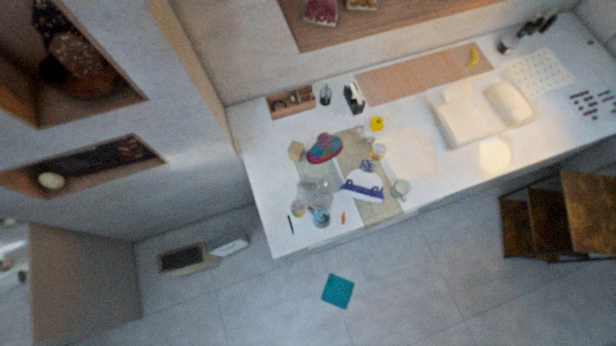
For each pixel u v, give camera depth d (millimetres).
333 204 1543
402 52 1858
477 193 2552
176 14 1121
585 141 1711
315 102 1692
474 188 2016
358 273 2295
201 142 1371
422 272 2306
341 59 1715
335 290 2245
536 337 2154
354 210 1534
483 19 1833
